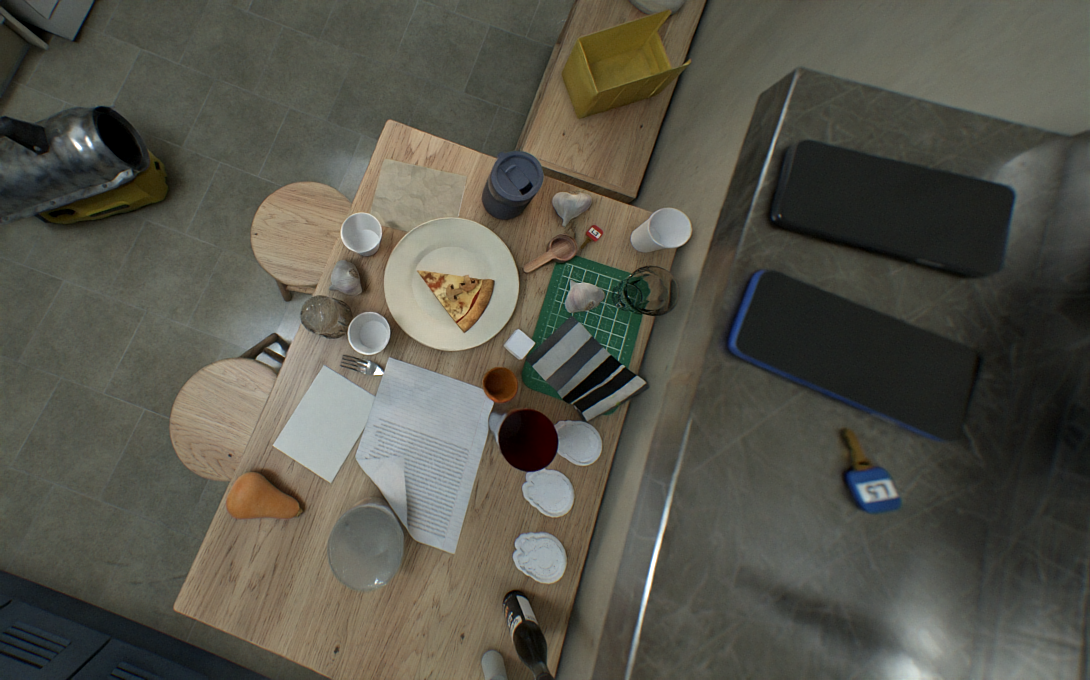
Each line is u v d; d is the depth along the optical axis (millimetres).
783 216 342
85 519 1438
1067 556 285
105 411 1489
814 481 321
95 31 1704
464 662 714
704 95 1012
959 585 312
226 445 1044
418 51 1699
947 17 508
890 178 347
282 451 759
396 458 758
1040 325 332
